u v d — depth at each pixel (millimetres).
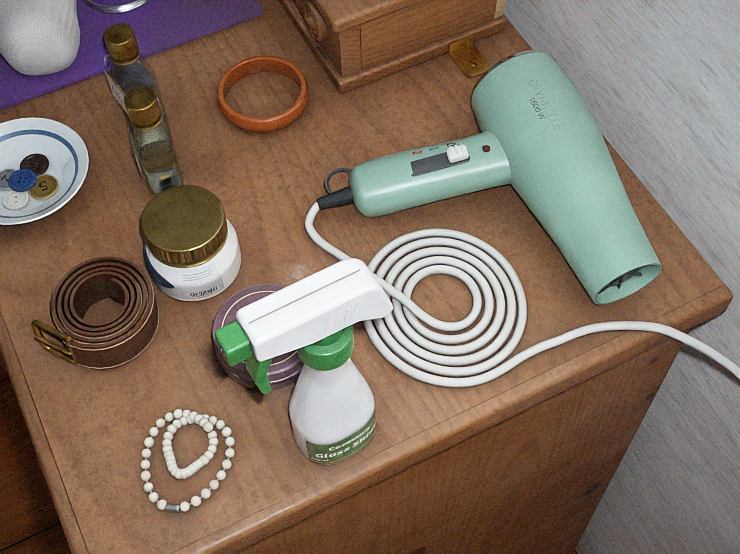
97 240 766
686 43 708
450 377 702
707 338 843
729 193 733
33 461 1630
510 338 717
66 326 689
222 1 894
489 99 752
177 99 840
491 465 834
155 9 889
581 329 713
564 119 724
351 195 759
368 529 812
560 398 781
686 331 799
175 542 643
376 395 695
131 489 662
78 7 892
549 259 752
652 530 1117
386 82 847
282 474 666
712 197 754
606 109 844
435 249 750
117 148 813
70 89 848
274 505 655
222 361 687
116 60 770
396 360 702
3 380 1710
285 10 888
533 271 747
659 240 760
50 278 749
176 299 738
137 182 795
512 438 803
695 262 749
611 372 791
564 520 1131
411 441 677
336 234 766
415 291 739
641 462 1070
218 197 786
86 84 850
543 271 746
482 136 753
